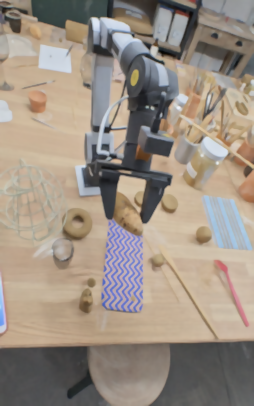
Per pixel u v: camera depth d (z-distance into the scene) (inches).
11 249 23.68
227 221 34.01
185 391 47.47
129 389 27.66
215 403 47.66
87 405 42.24
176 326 23.65
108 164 14.32
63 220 26.09
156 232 29.66
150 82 12.61
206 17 95.37
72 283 23.36
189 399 46.87
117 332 21.90
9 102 36.42
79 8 87.98
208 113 36.93
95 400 42.93
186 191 35.51
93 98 23.51
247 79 64.17
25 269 22.94
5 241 23.98
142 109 13.29
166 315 24.02
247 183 36.79
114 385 27.49
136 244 27.66
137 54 13.82
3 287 21.36
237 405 48.50
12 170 29.25
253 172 36.11
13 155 30.65
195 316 24.76
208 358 52.24
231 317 25.78
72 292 22.87
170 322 23.72
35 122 35.39
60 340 20.35
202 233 29.24
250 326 25.76
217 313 25.61
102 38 18.52
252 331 25.49
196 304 25.26
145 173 15.27
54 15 89.32
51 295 22.22
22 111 36.03
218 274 28.53
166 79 13.08
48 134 34.65
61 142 34.41
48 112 37.53
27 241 24.59
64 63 47.69
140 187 33.43
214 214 34.13
